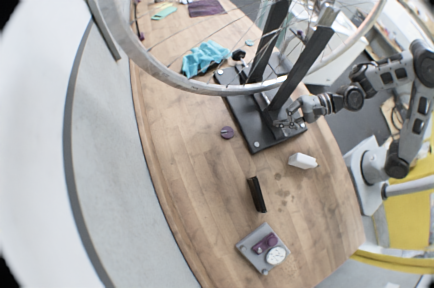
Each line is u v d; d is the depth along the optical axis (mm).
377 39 1917
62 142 109
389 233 992
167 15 681
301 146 514
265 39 341
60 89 112
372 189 482
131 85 456
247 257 383
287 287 368
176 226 355
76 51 145
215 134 502
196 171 466
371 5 1449
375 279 296
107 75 274
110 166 208
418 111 186
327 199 467
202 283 311
